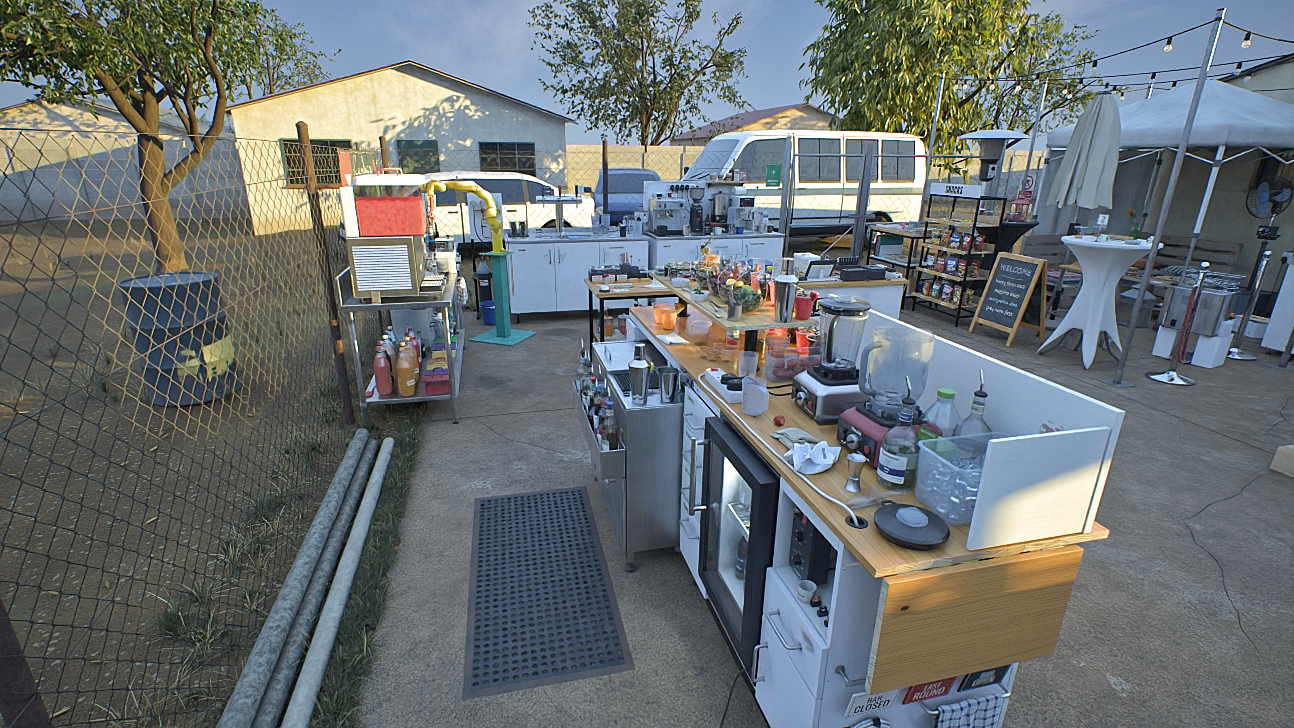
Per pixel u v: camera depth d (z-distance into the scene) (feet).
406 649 7.352
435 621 7.796
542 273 20.979
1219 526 9.973
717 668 7.120
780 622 5.524
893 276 17.026
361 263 12.039
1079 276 24.917
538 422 13.616
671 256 21.904
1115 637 7.636
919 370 5.231
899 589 4.115
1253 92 21.675
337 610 7.668
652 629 7.697
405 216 12.023
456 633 7.605
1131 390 15.823
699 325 9.979
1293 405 14.945
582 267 21.249
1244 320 18.326
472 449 12.340
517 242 20.428
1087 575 8.769
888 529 4.381
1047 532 4.423
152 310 13.630
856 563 4.585
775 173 24.207
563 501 10.485
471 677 6.943
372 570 8.562
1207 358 17.569
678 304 9.664
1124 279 23.490
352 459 10.918
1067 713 6.582
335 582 8.123
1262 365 17.851
